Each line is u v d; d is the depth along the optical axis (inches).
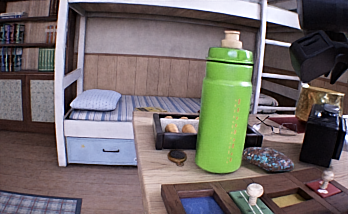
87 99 75.40
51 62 91.84
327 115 16.30
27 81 89.47
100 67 105.52
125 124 73.29
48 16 86.20
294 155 17.78
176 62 111.52
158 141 17.30
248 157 15.76
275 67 104.64
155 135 17.97
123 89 109.46
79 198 56.41
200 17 102.37
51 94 92.95
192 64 113.09
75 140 71.27
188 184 11.99
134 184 67.52
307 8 9.02
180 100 103.94
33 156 74.35
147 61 108.99
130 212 54.44
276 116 30.16
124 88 109.46
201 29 110.67
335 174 14.29
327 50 8.33
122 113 77.27
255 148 16.12
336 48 8.35
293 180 12.55
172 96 114.36
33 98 91.61
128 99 98.21
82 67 101.76
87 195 58.71
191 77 114.24
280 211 9.69
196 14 94.64
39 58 90.52
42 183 59.83
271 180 12.61
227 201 10.59
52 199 53.48
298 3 10.31
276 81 103.61
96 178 67.97
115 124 72.70
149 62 109.24
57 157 77.00
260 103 89.16
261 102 89.03
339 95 22.35
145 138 19.62
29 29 94.80
